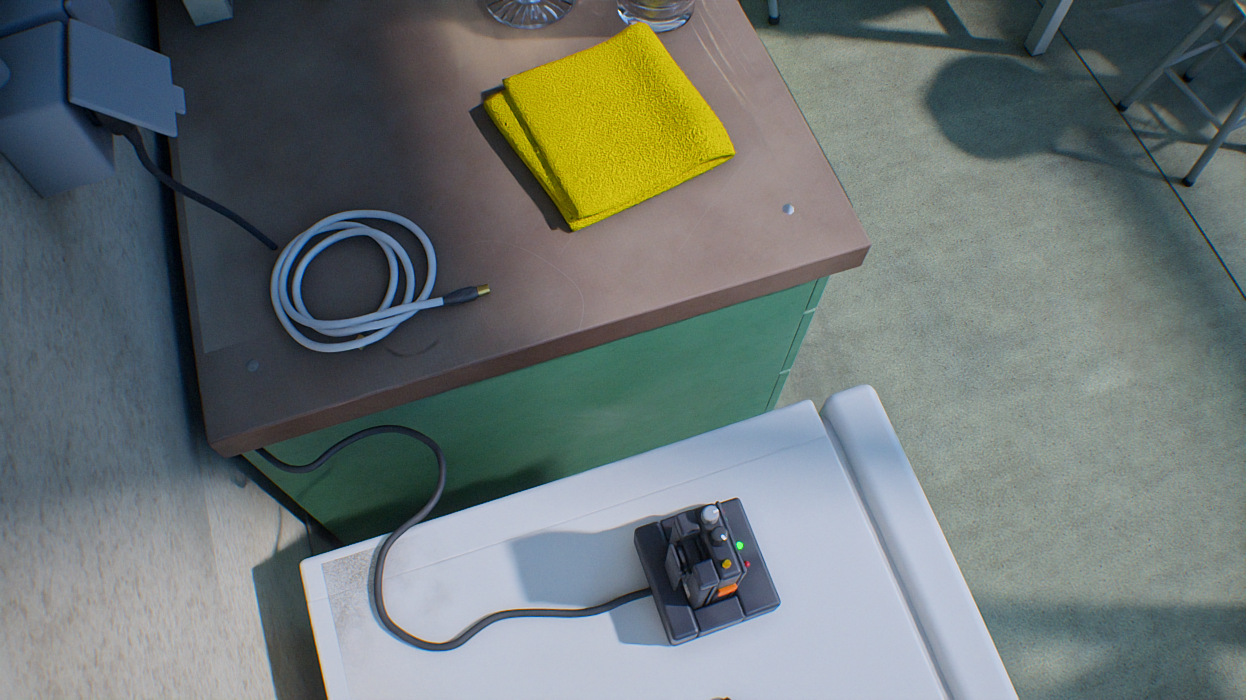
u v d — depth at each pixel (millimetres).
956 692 720
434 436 929
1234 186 1958
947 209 1917
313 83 901
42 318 545
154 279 782
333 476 935
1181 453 1681
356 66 911
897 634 732
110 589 530
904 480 793
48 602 454
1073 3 2197
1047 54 2117
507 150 864
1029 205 1925
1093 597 1564
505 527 770
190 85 902
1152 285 1842
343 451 888
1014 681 1504
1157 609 1553
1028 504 1639
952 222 1903
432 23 936
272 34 931
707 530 644
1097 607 1557
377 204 838
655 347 915
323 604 740
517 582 750
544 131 846
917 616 754
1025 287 1837
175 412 741
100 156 576
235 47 924
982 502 1642
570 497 781
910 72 2082
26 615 429
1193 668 1506
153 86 589
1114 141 2006
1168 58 1872
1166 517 1627
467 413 906
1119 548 1602
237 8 949
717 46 923
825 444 803
